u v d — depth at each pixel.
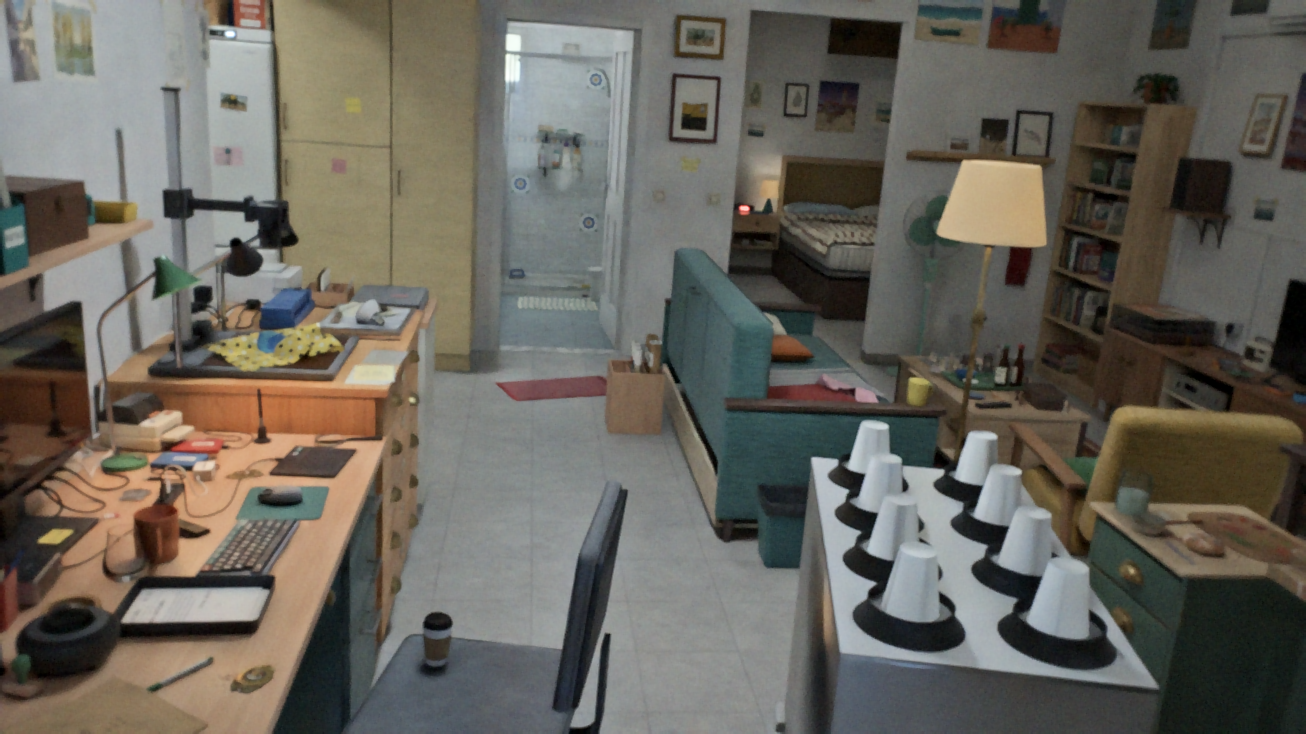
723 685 3.176
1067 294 6.870
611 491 2.222
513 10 6.246
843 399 4.273
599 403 5.841
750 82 9.783
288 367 2.910
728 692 3.141
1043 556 1.946
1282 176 5.336
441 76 5.757
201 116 3.613
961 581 1.969
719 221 6.737
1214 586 2.439
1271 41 5.459
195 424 2.852
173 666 1.753
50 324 2.149
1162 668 2.510
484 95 6.366
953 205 3.556
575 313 8.027
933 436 4.126
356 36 5.654
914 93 6.663
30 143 2.401
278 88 5.679
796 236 9.134
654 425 5.375
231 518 2.318
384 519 3.045
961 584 1.956
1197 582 2.431
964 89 6.693
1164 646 2.505
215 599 1.958
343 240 5.930
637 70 6.486
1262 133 5.447
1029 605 1.835
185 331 3.014
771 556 3.953
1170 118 6.019
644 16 6.351
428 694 2.240
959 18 6.553
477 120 6.180
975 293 7.069
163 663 1.760
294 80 5.678
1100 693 1.665
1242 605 2.461
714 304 4.436
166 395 2.822
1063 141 6.859
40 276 2.468
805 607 2.395
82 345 2.294
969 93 6.704
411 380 3.638
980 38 6.620
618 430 5.360
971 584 1.960
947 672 1.679
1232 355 5.536
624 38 6.826
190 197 2.947
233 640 1.841
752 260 10.240
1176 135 6.050
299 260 5.932
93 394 2.791
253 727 1.608
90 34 2.701
